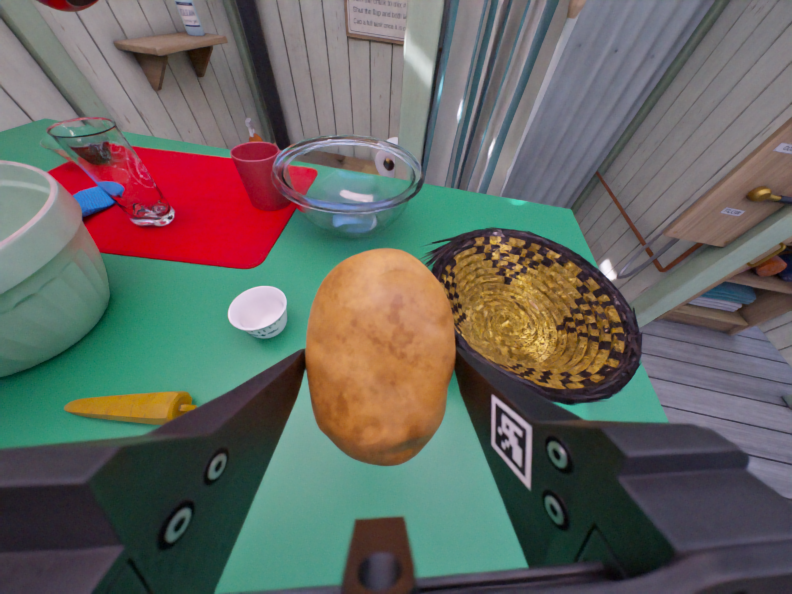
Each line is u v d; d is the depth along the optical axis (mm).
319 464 250
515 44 492
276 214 488
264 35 1228
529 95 577
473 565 215
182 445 55
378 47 1182
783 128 518
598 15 988
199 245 418
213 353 310
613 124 1234
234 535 73
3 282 203
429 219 528
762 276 1283
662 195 989
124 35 833
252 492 81
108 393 272
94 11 755
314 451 256
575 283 363
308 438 263
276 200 481
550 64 499
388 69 1237
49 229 229
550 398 235
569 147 1340
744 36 808
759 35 766
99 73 794
